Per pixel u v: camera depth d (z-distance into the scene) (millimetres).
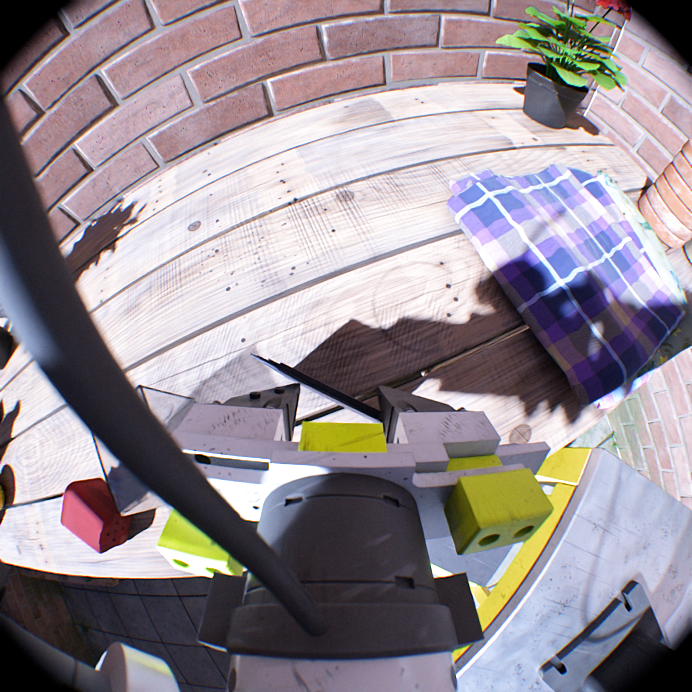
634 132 367
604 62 163
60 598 781
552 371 223
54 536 215
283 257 288
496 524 65
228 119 359
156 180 382
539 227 229
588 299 203
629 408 754
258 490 82
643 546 129
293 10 215
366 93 395
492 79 391
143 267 316
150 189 376
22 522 222
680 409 503
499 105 359
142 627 780
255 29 228
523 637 127
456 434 107
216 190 341
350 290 267
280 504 73
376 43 298
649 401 644
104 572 199
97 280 327
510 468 88
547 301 219
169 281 300
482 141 323
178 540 77
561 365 202
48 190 276
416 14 250
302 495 72
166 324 282
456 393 229
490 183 253
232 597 54
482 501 72
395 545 60
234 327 270
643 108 295
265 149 359
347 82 363
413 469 79
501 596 168
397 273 268
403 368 240
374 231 286
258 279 283
